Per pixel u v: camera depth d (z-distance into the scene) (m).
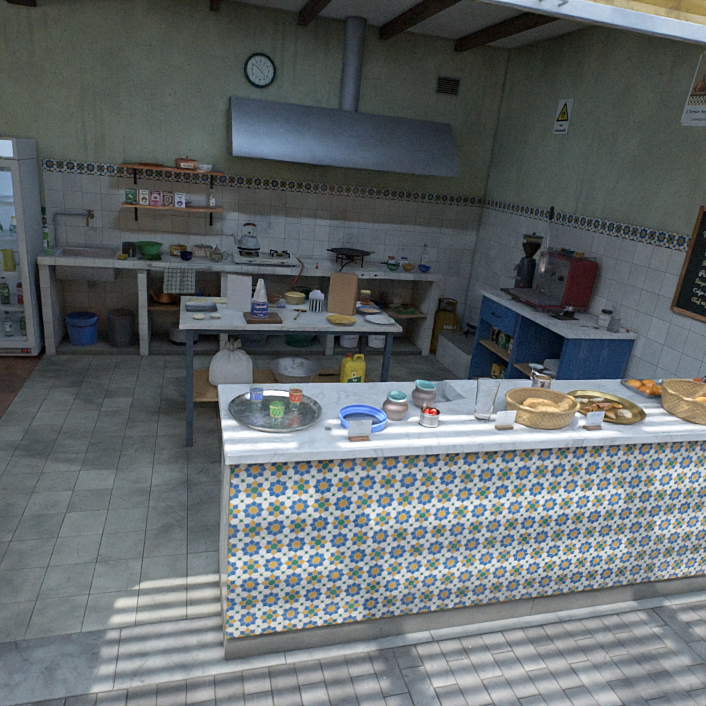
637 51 3.840
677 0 1.541
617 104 4.018
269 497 1.893
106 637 2.154
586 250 4.314
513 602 2.411
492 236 5.653
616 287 4.010
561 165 4.621
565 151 4.572
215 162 5.034
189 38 4.651
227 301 3.616
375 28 4.992
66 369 4.530
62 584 2.383
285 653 2.168
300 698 1.994
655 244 3.672
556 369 4.207
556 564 2.383
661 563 2.565
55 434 3.547
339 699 2.002
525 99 5.120
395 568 2.153
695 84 3.397
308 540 1.999
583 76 4.366
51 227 4.866
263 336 5.317
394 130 4.996
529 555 2.321
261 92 4.933
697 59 3.386
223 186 5.114
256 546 1.949
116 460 3.332
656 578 2.594
